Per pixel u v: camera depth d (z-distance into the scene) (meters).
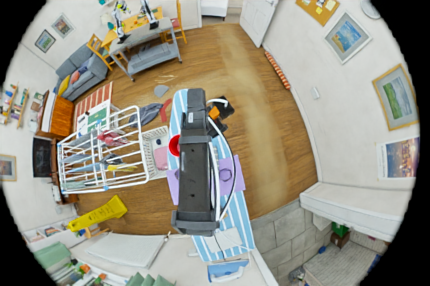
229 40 1.923
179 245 1.061
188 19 1.750
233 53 1.846
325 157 1.271
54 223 0.612
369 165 0.526
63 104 1.330
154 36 1.917
